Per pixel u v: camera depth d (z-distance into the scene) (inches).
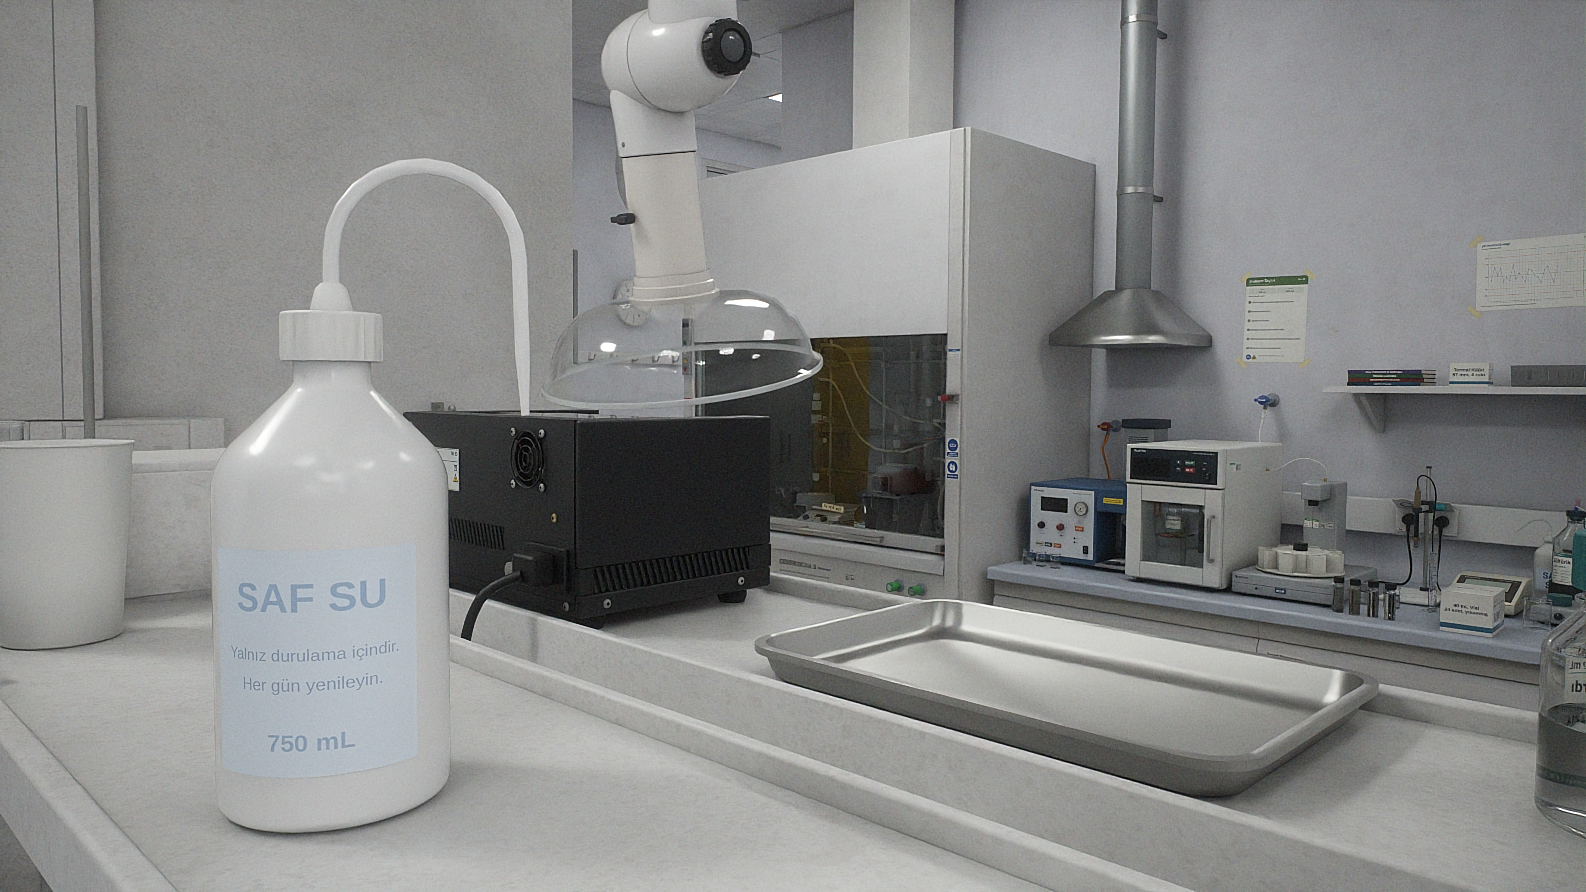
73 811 14.17
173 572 30.29
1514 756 18.11
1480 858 14.15
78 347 59.39
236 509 14.35
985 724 18.46
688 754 17.90
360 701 14.60
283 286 72.30
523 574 26.35
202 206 68.56
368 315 15.43
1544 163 124.37
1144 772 16.44
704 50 41.34
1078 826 15.92
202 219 68.59
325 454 14.44
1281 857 13.86
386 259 77.31
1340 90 139.55
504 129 83.63
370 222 76.37
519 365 16.16
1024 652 24.80
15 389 57.42
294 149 72.46
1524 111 125.58
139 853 12.95
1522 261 126.12
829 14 200.55
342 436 14.70
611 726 19.33
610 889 13.09
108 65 64.58
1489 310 128.60
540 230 86.29
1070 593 137.38
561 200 87.58
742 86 249.55
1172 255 156.16
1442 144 131.58
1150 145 149.27
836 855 14.09
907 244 148.23
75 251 59.12
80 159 51.00
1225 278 150.82
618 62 44.10
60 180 58.49
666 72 42.32
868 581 155.19
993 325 146.36
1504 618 114.16
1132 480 133.33
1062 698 21.15
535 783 16.55
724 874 13.52
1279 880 13.88
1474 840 14.71
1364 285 138.23
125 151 65.39
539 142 85.90
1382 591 128.95
